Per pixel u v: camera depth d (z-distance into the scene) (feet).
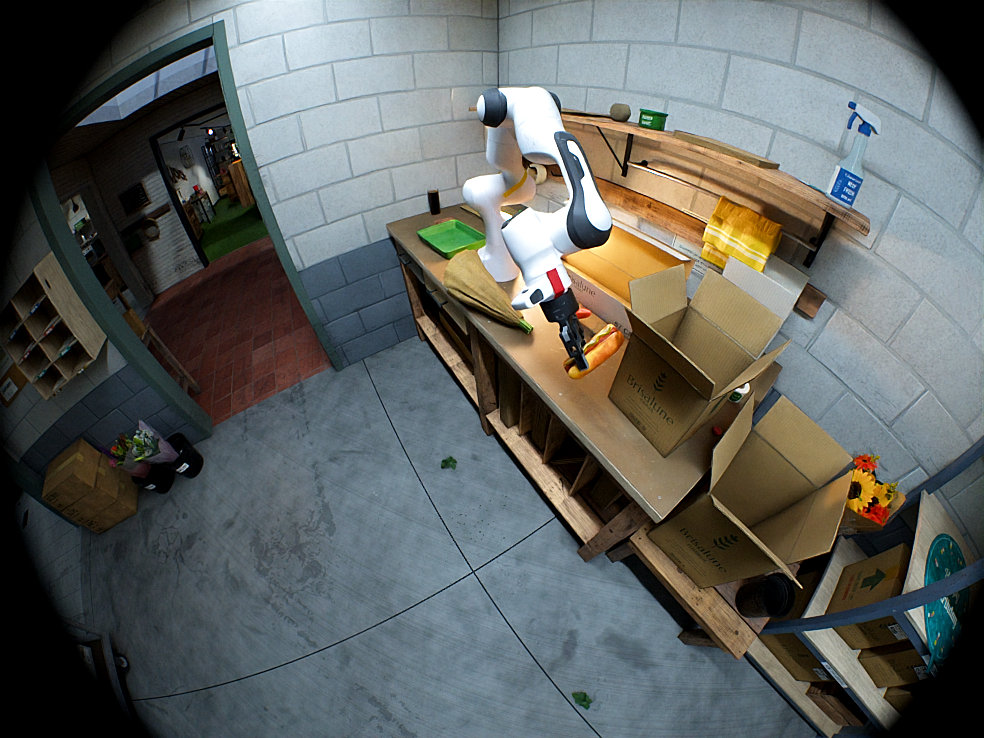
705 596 2.568
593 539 3.492
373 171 4.536
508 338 3.142
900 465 1.792
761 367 1.495
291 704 2.359
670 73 2.378
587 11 2.523
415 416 5.960
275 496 4.640
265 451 5.232
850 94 1.110
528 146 1.885
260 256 11.278
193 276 10.800
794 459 2.137
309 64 2.775
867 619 1.163
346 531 4.388
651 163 3.258
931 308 1.258
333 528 4.396
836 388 2.399
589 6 2.452
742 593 2.417
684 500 2.777
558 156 1.750
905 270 1.401
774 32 1.280
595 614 3.663
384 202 5.029
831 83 1.193
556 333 3.200
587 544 3.753
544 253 1.888
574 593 3.889
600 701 2.785
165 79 4.176
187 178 15.243
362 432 5.673
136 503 3.825
